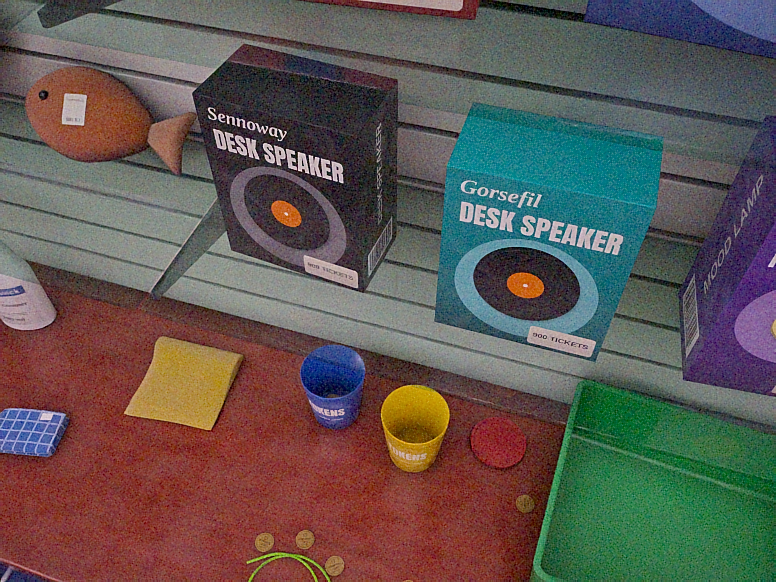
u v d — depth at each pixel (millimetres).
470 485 976
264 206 682
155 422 1043
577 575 892
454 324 688
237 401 1066
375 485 977
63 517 949
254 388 1081
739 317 571
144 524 942
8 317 1130
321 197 639
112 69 854
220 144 642
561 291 606
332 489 973
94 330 1156
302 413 1052
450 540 926
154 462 1001
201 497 966
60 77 817
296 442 1021
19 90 928
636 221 525
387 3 475
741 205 571
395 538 928
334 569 900
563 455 863
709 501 955
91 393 1077
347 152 585
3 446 1000
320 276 728
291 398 1069
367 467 994
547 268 591
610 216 530
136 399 1061
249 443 1020
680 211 738
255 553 916
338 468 994
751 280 539
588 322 625
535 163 544
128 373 1101
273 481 981
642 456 996
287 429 1035
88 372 1102
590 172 537
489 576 895
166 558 912
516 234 574
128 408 1058
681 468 983
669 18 445
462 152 553
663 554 908
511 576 895
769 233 502
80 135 814
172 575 898
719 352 609
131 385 1086
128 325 1163
